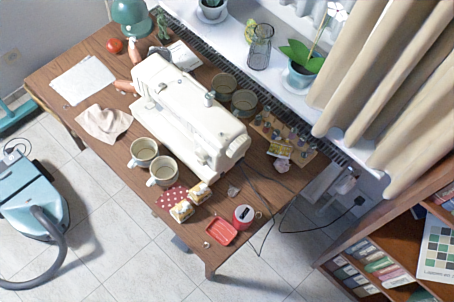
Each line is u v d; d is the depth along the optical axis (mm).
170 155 1742
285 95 1727
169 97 1510
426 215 1487
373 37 1126
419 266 1494
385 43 1124
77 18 2575
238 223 1527
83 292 2224
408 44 1153
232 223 1600
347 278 2078
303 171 1709
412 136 1333
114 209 2403
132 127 1795
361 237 1591
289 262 2277
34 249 2316
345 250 1844
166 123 1706
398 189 1440
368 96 1407
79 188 2455
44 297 2216
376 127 1523
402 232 1567
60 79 1893
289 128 1787
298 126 1984
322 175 1946
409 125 1277
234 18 1889
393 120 1444
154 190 1682
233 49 1820
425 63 1161
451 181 1034
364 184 2030
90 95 1859
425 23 1040
